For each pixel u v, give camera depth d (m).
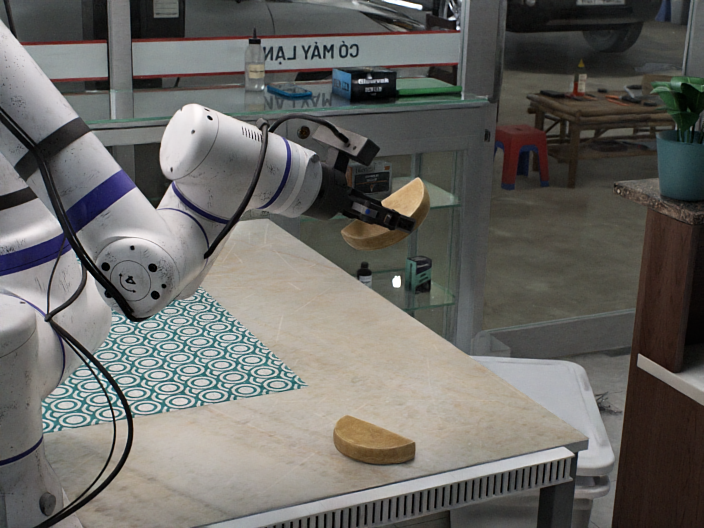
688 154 2.164
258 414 1.872
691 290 2.327
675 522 2.266
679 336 2.202
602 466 2.831
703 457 2.171
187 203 1.488
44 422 1.820
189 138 1.435
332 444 1.781
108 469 1.687
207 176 1.454
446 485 1.683
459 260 3.371
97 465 1.697
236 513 1.582
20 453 1.464
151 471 1.685
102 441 1.768
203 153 1.434
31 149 1.339
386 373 2.040
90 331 1.630
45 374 1.500
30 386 1.460
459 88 3.311
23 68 1.357
